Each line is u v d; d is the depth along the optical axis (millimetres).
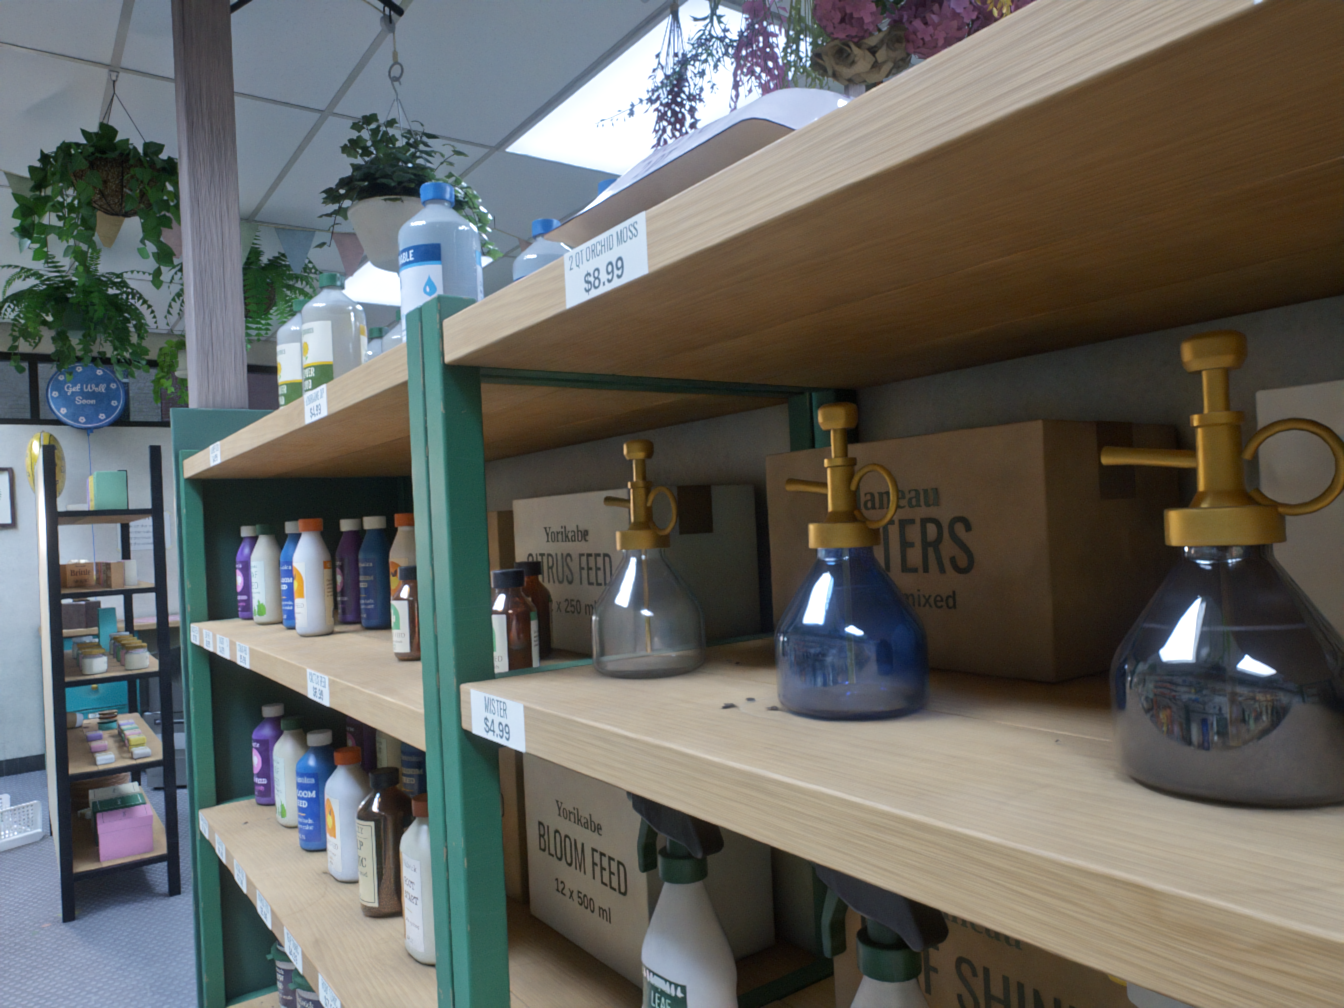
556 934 1063
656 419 1079
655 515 932
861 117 336
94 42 2588
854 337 635
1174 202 378
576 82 2955
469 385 673
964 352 719
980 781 363
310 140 3286
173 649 5454
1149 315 610
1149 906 260
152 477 3521
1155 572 621
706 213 411
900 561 638
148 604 6030
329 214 2267
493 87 2968
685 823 650
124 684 5440
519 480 1525
